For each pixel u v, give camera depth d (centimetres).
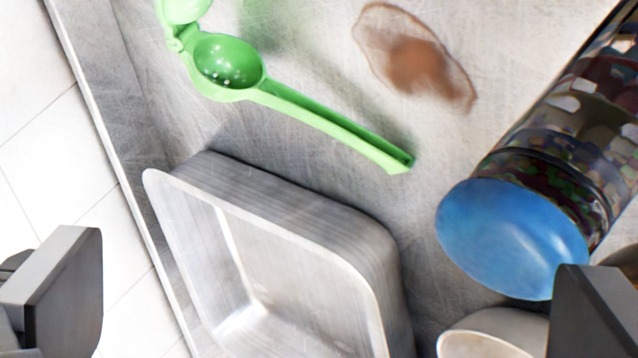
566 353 12.1
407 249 72.2
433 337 78.3
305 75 67.0
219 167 82.6
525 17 48.6
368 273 69.8
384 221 72.0
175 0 64.4
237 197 78.5
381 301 72.5
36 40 81.6
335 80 64.7
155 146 93.2
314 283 88.4
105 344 104.6
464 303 71.2
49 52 83.1
